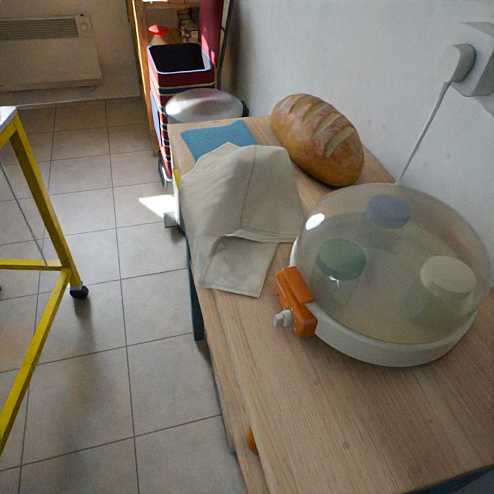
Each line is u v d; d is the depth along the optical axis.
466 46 0.536
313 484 0.409
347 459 0.427
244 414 0.855
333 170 0.737
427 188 0.720
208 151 0.828
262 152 0.692
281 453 0.429
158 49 1.865
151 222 1.945
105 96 2.832
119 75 2.756
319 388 0.482
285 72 1.259
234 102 1.520
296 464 0.422
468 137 0.614
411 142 0.741
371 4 0.790
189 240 0.771
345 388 0.483
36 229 1.880
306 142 0.759
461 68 0.543
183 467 1.192
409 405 0.471
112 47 2.621
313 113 0.788
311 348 0.520
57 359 1.420
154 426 1.271
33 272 1.696
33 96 2.706
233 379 0.910
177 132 0.890
